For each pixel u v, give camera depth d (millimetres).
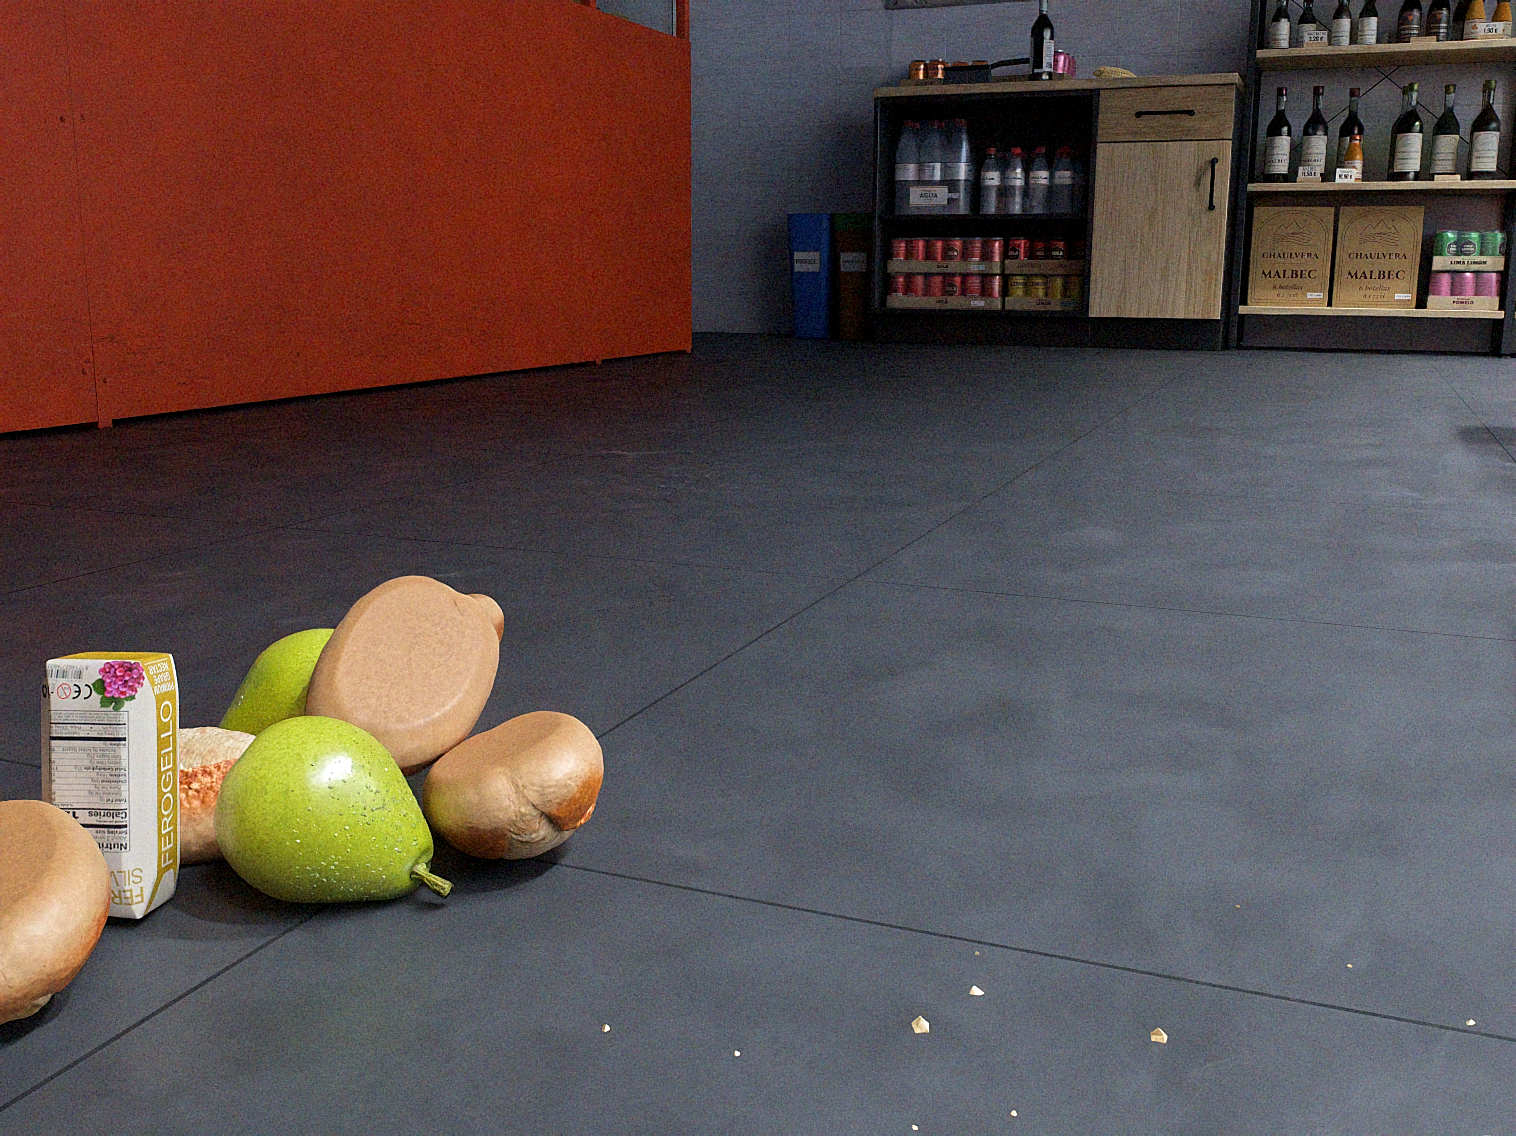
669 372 3481
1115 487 1700
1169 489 1687
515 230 3318
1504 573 1230
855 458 1943
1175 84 4353
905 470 1831
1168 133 4400
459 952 542
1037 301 4727
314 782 550
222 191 2449
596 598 1120
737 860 628
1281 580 1198
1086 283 4578
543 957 539
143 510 1506
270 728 571
